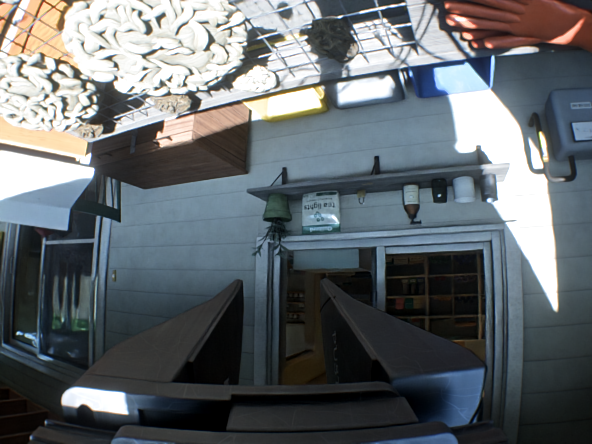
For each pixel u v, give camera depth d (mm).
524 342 1410
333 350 110
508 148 1595
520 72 1622
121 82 580
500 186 1585
